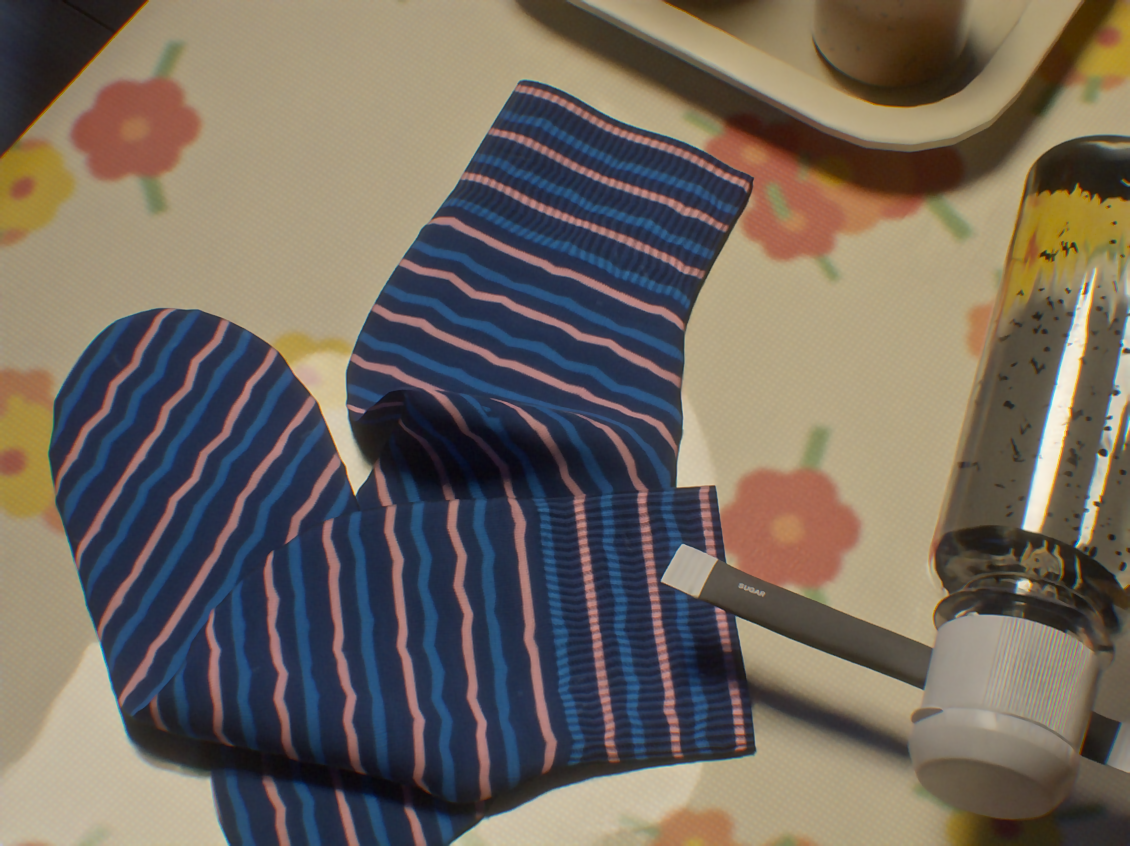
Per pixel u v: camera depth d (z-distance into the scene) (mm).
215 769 624
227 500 654
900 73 705
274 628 632
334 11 730
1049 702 571
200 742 629
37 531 656
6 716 629
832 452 667
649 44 725
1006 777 569
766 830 620
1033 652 574
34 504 659
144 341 678
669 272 687
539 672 634
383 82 719
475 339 679
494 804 624
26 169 706
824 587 650
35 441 668
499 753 619
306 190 703
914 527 657
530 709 627
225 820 617
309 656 629
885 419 671
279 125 712
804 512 659
